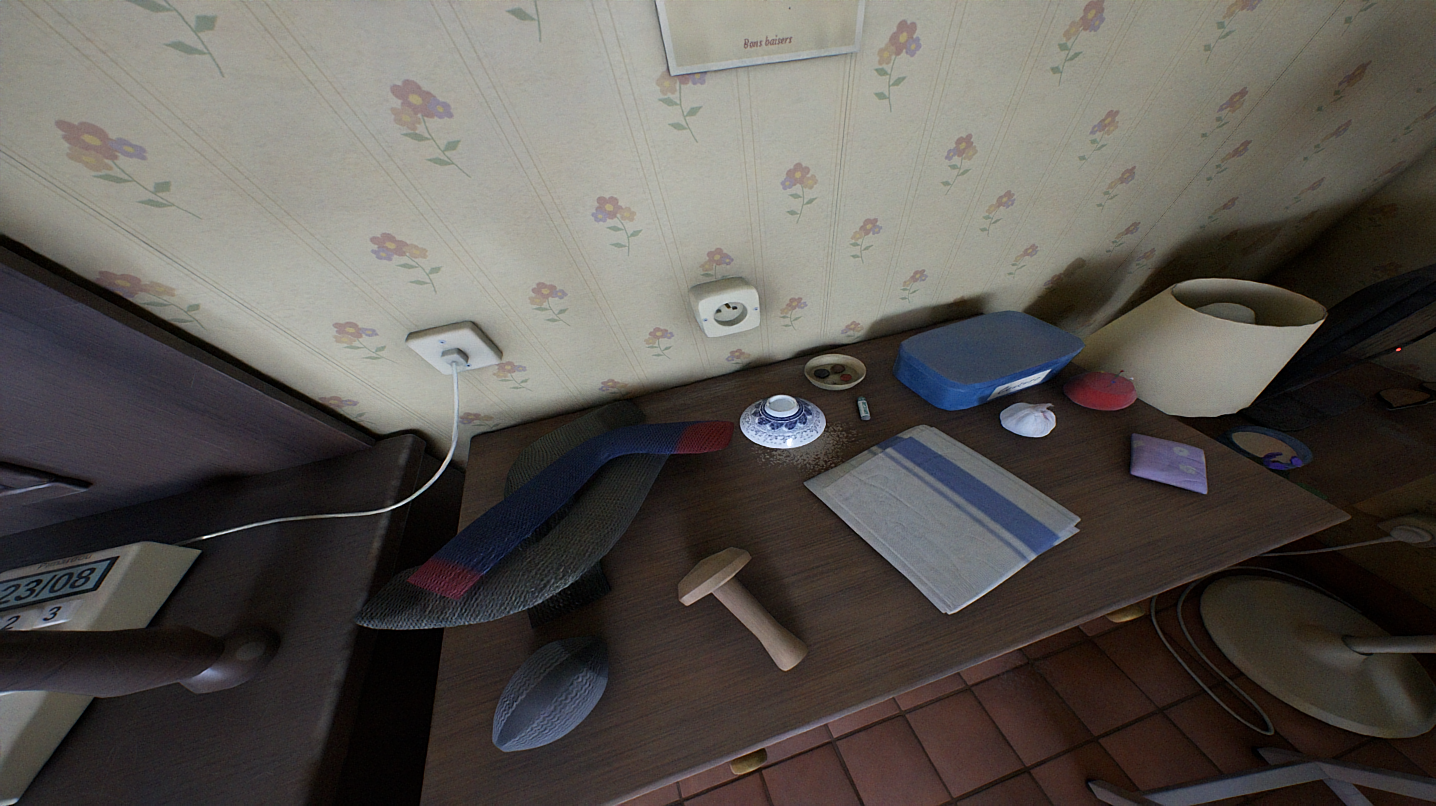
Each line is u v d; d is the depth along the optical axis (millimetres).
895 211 437
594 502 386
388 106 256
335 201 288
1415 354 735
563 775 272
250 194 271
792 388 544
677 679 307
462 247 338
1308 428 666
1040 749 806
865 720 863
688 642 325
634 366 515
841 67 312
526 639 337
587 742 283
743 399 536
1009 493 383
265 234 292
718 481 440
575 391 521
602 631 337
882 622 324
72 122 225
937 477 402
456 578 302
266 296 325
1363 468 605
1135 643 923
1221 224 642
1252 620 908
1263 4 369
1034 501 376
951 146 394
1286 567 1014
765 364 593
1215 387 473
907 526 369
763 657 313
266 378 382
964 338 502
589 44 260
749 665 310
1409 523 799
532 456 466
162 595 337
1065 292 672
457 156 287
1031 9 317
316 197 283
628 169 327
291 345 363
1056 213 513
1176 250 666
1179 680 867
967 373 453
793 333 554
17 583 317
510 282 375
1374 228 720
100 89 218
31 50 203
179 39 213
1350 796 649
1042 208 498
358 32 228
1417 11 423
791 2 268
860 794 781
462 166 293
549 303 405
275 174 267
